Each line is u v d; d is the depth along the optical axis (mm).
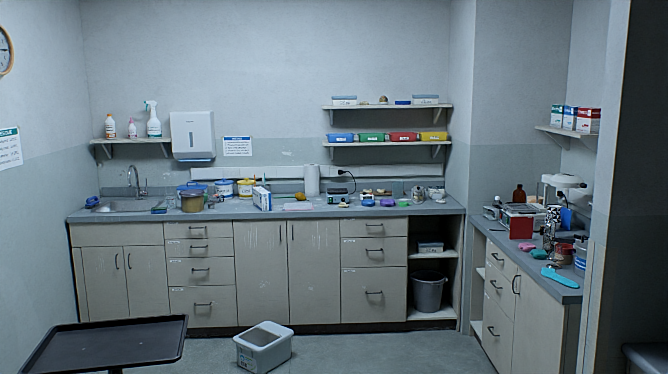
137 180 3725
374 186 3917
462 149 3459
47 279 3097
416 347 3404
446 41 3739
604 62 2815
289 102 3784
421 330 3629
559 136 3197
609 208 1564
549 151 3320
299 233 3393
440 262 4042
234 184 3887
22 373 1539
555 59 3203
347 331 3609
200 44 3677
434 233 4007
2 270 2656
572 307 2122
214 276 3431
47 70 3145
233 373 3127
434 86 3801
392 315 3538
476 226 3228
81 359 1651
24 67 2896
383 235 3419
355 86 3779
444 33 3727
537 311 2385
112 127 3659
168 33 3654
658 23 1455
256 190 3450
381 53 3738
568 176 2830
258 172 3851
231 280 3442
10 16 2771
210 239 3378
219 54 3696
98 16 3612
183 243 3377
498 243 2843
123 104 3741
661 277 1614
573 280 2268
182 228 3356
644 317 1640
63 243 3302
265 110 3789
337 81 3767
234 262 3419
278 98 3775
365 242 3424
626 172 1540
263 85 3752
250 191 3711
